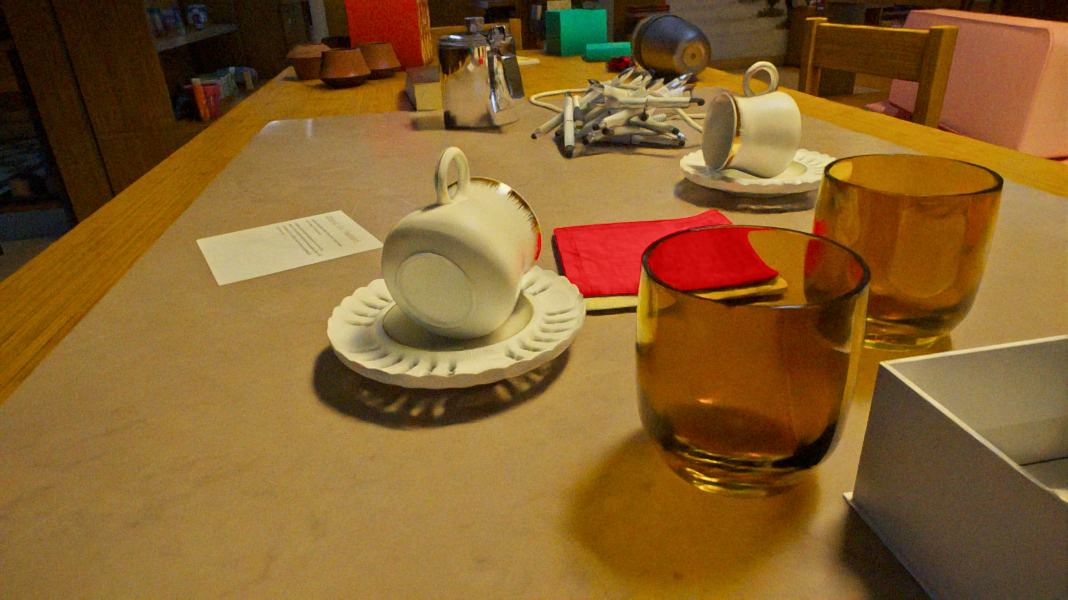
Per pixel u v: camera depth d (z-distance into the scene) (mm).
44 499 271
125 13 2510
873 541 231
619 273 425
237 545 243
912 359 224
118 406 330
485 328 337
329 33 6077
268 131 956
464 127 901
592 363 345
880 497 232
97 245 551
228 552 241
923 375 227
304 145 859
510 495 260
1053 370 237
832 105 935
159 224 593
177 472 282
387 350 333
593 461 276
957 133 1998
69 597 226
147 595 225
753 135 552
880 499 232
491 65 868
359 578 227
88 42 2529
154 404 330
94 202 2753
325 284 454
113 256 525
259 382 344
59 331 410
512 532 243
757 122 551
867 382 318
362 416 313
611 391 321
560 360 350
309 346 376
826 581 217
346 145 847
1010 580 180
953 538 199
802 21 6552
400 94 1221
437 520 250
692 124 741
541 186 640
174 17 3115
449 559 233
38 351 388
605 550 233
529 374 339
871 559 224
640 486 261
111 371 362
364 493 265
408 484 269
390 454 286
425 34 1608
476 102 883
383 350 333
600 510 251
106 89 2604
